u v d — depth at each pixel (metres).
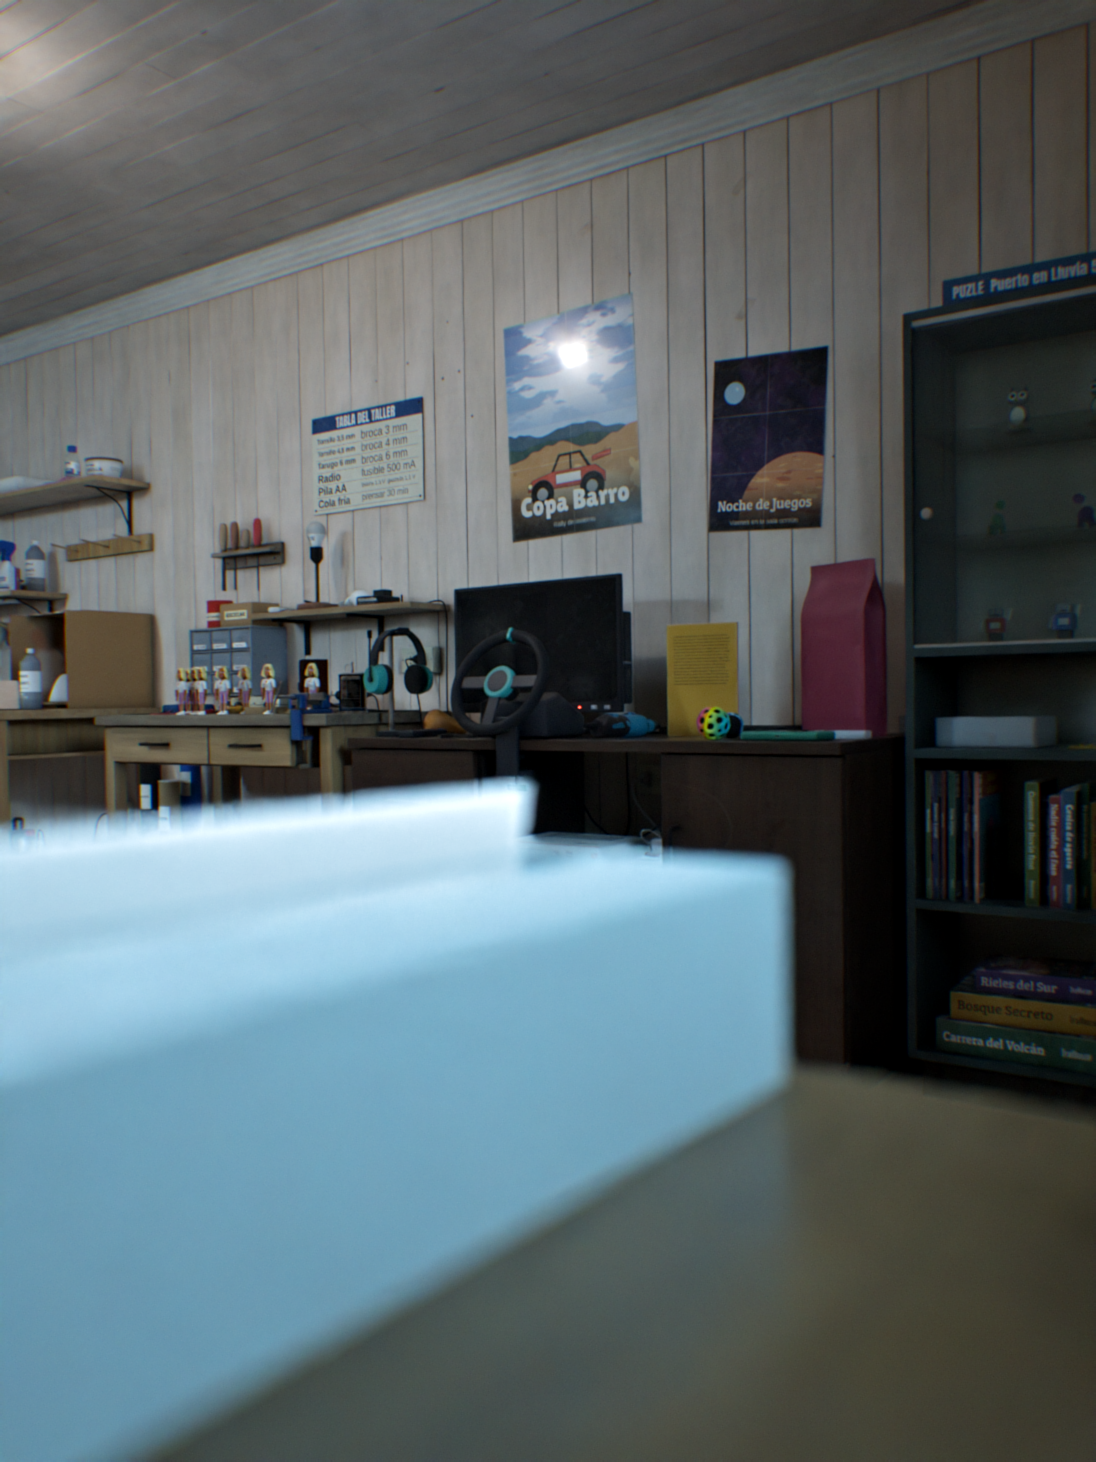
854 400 2.730
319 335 3.717
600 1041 0.218
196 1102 0.149
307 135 3.037
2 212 3.482
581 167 3.116
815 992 2.299
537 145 3.110
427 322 3.461
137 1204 0.143
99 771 4.447
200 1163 0.150
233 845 0.237
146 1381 0.144
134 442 4.269
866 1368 0.158
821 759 2.278
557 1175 0.208
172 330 4.128
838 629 2.525
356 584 3.655
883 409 2.692
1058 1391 0.152
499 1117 0.195
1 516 4.779
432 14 2.510
